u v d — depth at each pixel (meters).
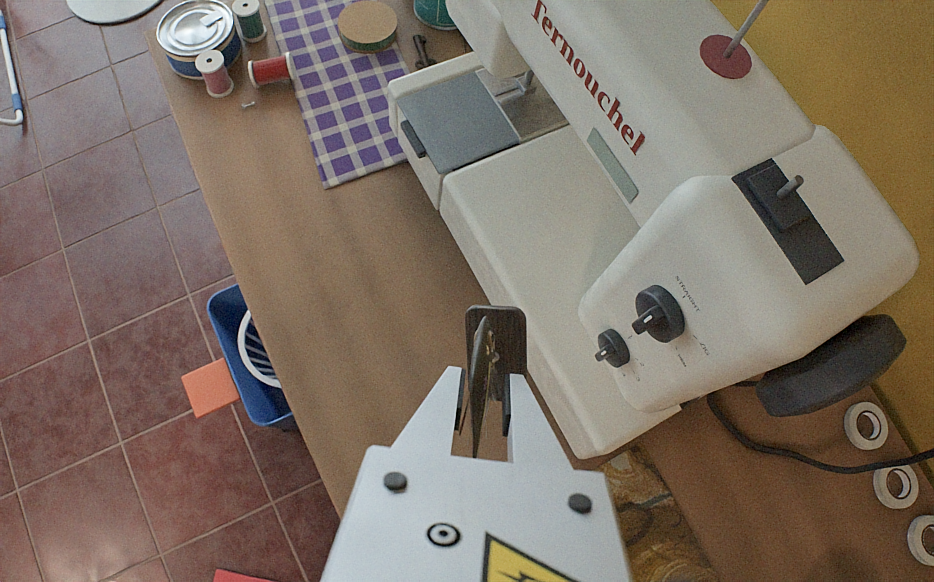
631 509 0.501
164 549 1.138
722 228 0.279
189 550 1.141
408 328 0.549
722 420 0.521
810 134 0.301
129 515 1.156
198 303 1.327
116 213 1.394
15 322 1.282
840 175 0.292
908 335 0.539
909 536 0.499
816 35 0.501
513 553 0.123
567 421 0.489
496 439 0.518
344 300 0.555
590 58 0.329
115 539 1.137
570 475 0.151
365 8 0.658
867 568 0.490
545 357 0.475
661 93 0.304
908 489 0.510
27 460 1.178
